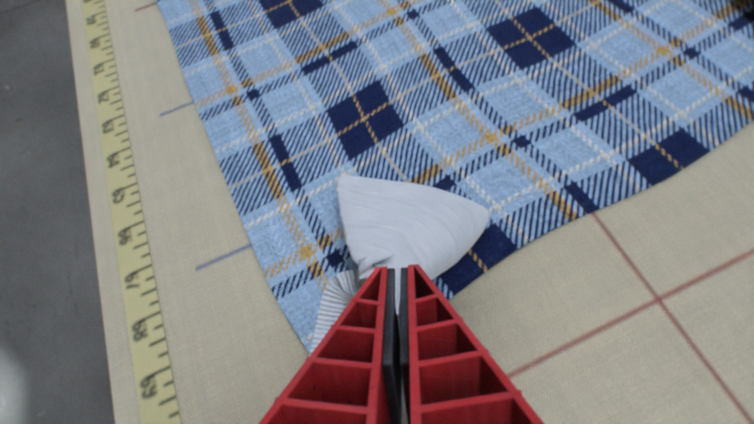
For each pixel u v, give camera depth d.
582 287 0.157
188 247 0.179
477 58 0.210
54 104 1.417
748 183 0.169
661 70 0.196
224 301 0.167
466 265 0.163
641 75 0.196
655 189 0.171
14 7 1.675
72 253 1.159
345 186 0.156
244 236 0.179
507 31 0.216
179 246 0.180
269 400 0.150
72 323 1.070
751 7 0.208
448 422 0.058
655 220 0.166
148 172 0.199
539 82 0.199
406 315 0.080
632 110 0.188
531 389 0.144
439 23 0.223
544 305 0.155
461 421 0.059
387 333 0.075
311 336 0.157
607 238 0.164
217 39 0.233
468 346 0.071
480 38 0.216
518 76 0.202
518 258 0.164
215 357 0.158
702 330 0.147
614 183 0.173
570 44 0.208
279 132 0.201
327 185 0.186
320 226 0.177
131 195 0.193
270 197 0.185
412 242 0.110
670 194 0.170
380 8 0.232
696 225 0.163
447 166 0.184
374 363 0.067
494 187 0.177
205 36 0.234
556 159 0.180
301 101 0.208
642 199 0.170
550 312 0.154
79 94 0.229
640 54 0.201
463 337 0.073
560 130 0.187
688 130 0.180
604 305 0.153
